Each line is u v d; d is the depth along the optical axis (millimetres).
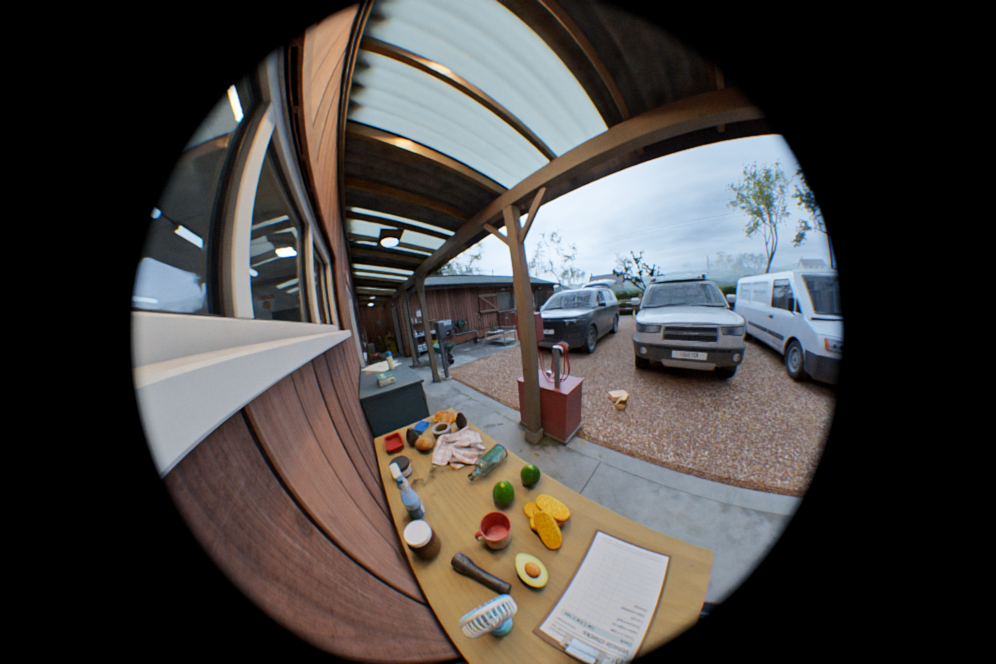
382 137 768
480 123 820
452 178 1363
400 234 2110
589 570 219
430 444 770
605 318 5121
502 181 1394
